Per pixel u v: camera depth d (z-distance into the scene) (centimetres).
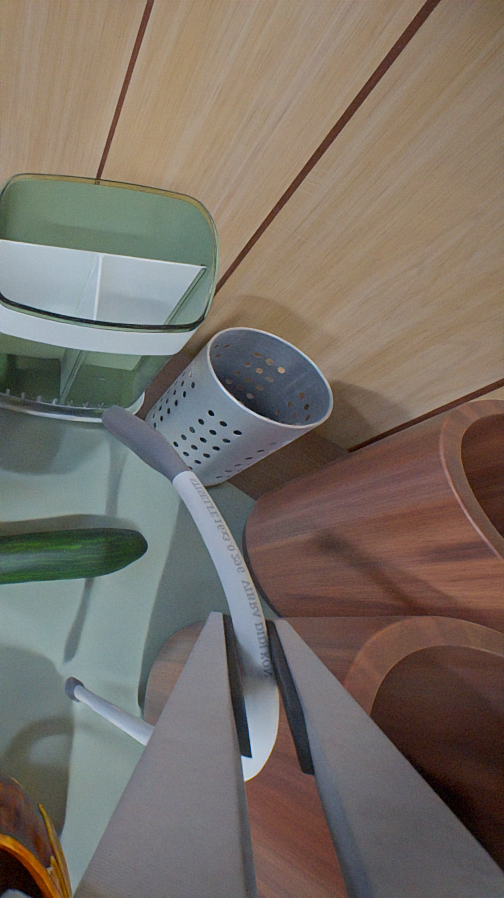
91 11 34.0
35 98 42.3
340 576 24.7
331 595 25.6
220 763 5.4
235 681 7.6
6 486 36.6
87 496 36.7
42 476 37.4
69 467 38.2
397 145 27.2
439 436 20.8
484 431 23.8
